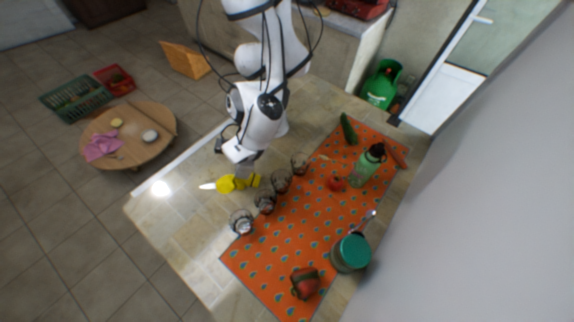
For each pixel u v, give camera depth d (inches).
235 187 31.59
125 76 93.16
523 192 11.11
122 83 86.29
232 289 25.34
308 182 33.39
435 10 61.41
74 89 91.19
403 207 29.28
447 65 61.65
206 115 85.73
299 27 66.71
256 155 22.80
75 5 106.29
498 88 24.72
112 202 64.92
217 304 24.49
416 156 36.90
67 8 115.15
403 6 65.35
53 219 61.58
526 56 23.04
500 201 12.27
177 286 53.75
